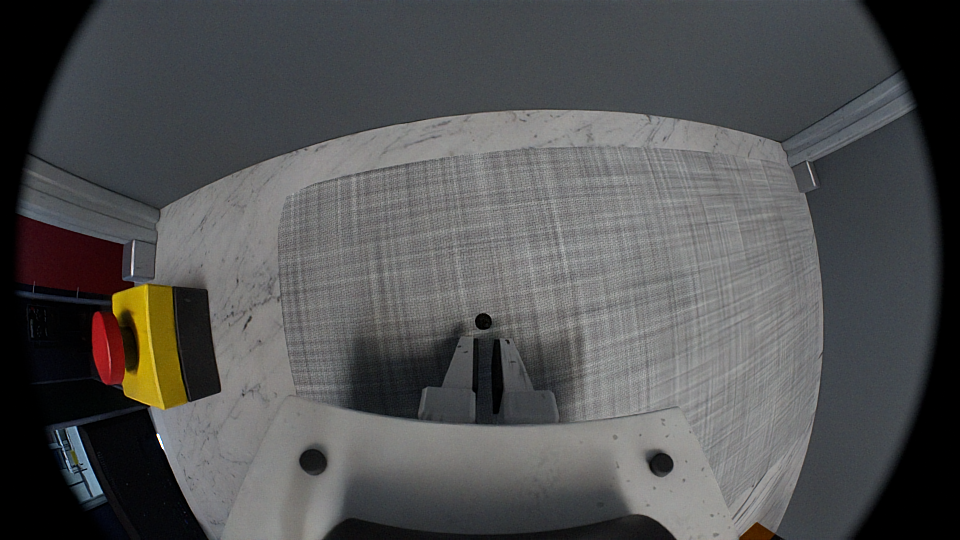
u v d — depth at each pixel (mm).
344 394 127
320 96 108
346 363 129
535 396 75
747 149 165
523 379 86
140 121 56
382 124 145
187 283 129
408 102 131
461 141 148
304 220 137
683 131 160
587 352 135
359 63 95
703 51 89
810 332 145
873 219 74
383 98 123
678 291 142
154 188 107
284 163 143
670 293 141
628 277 141
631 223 145
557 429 57
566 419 130
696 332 139
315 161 143
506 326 135
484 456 51
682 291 142
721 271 145
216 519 100
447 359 132
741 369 138
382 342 131
